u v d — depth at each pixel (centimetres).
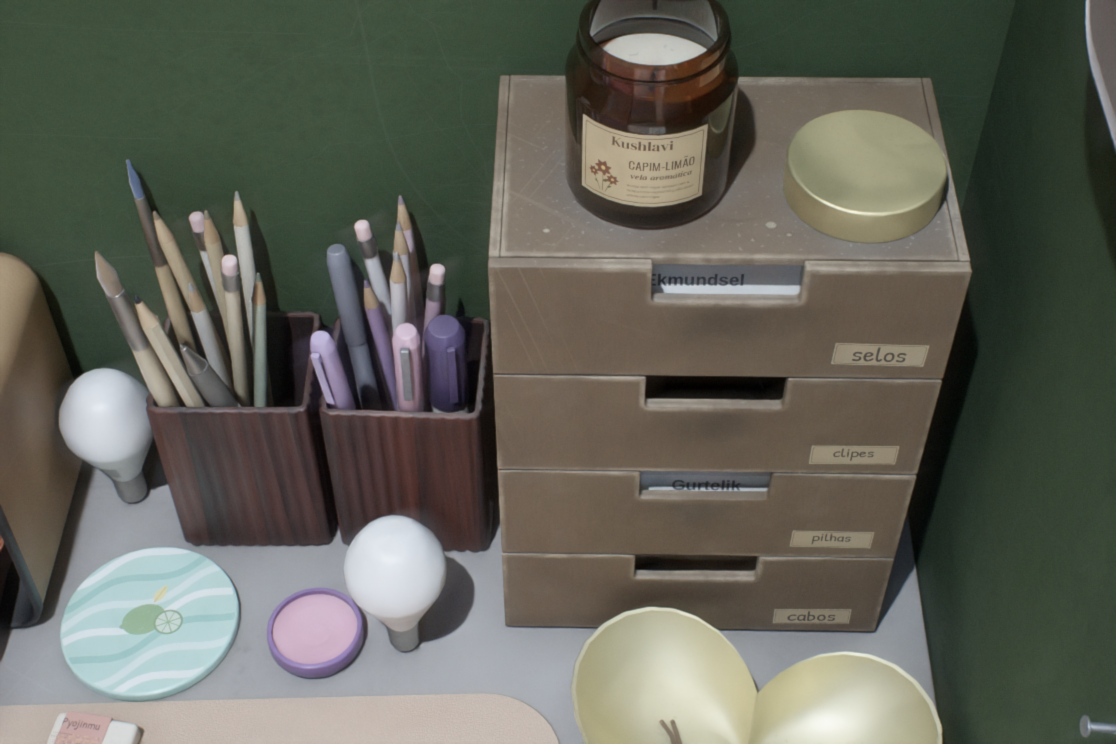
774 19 61.6
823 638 73.5
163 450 71.6
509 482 65.5
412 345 66.1
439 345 67.5
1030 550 57.1
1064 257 53.7
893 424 62.2
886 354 59.2
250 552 76.8
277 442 71.0
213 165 68.0
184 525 75.9
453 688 71.8
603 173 55.7
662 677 71.0
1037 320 56.8
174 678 71.5
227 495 73.9
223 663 72.8
